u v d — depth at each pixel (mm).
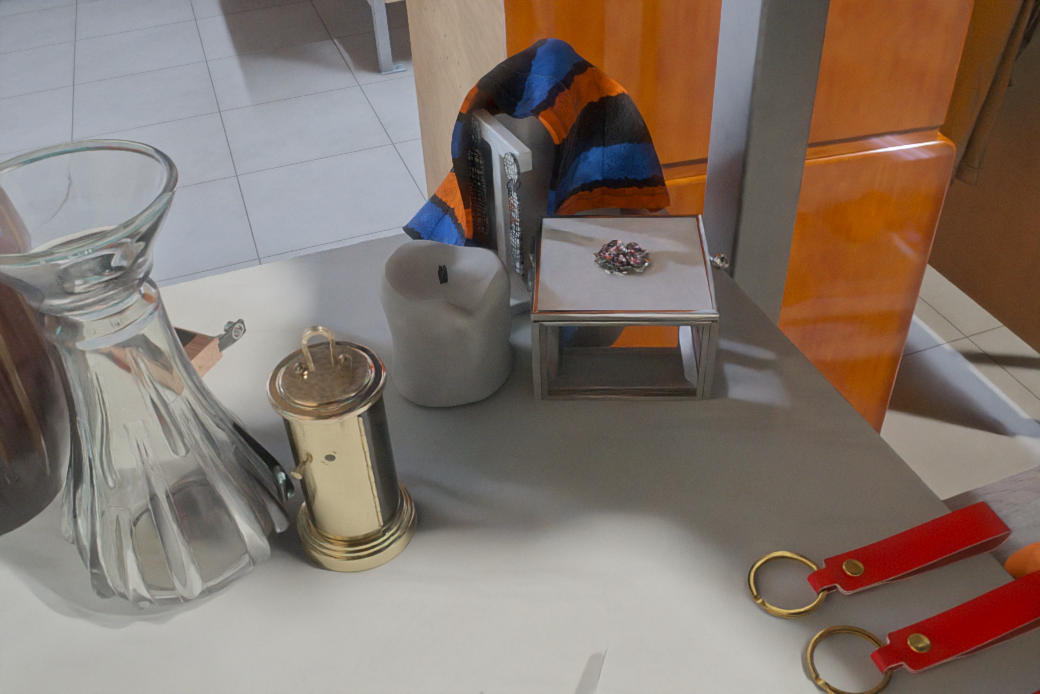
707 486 490
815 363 1139
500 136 557
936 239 1703
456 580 450
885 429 1583
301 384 409
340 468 422
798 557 447
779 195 657
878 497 479
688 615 430
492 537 469
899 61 906
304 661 418
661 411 534
